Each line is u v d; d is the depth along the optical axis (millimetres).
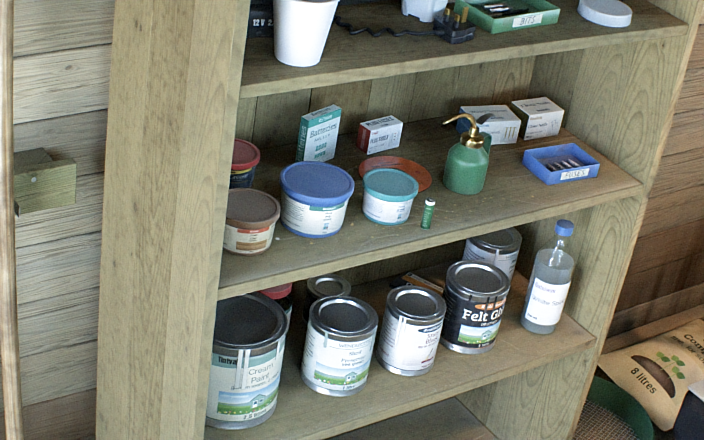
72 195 1821
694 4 1912
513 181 2020
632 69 2055
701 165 2873
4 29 1572
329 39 1647
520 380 2464
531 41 1751
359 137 2026
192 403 1734
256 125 1960
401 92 2102
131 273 1830
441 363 2122
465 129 2117
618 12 1868
